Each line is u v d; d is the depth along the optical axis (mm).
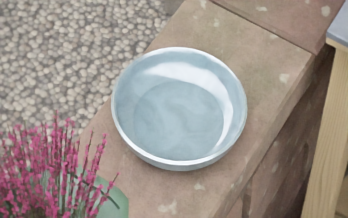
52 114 2482
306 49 1642
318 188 1740
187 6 1681
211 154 1436
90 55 2606
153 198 1443
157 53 1552
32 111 2484
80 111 2491
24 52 2602
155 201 1440
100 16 2693
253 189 1742
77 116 2481
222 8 1682
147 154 1430
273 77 1594
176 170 1439
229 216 1698
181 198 1445
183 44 1628
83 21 2679
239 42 1636
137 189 1451
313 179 1733
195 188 1457
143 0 2737
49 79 2550
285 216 2126
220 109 1536
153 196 1445
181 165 1426
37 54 2600
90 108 2499
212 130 1510
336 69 1544
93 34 2652
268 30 1667
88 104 2506
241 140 1514
